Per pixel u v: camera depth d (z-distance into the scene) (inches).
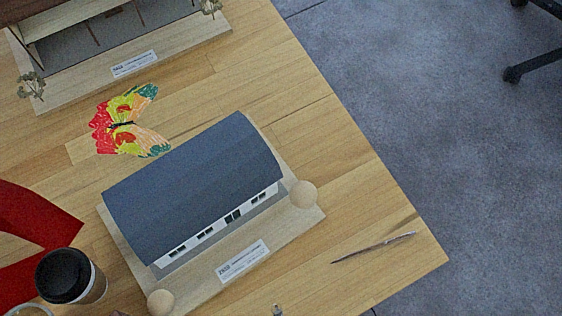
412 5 70.64
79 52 30.87
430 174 59.84
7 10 25.79
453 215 57.69
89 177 27.96
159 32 31.57
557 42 67.91
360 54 67.14
